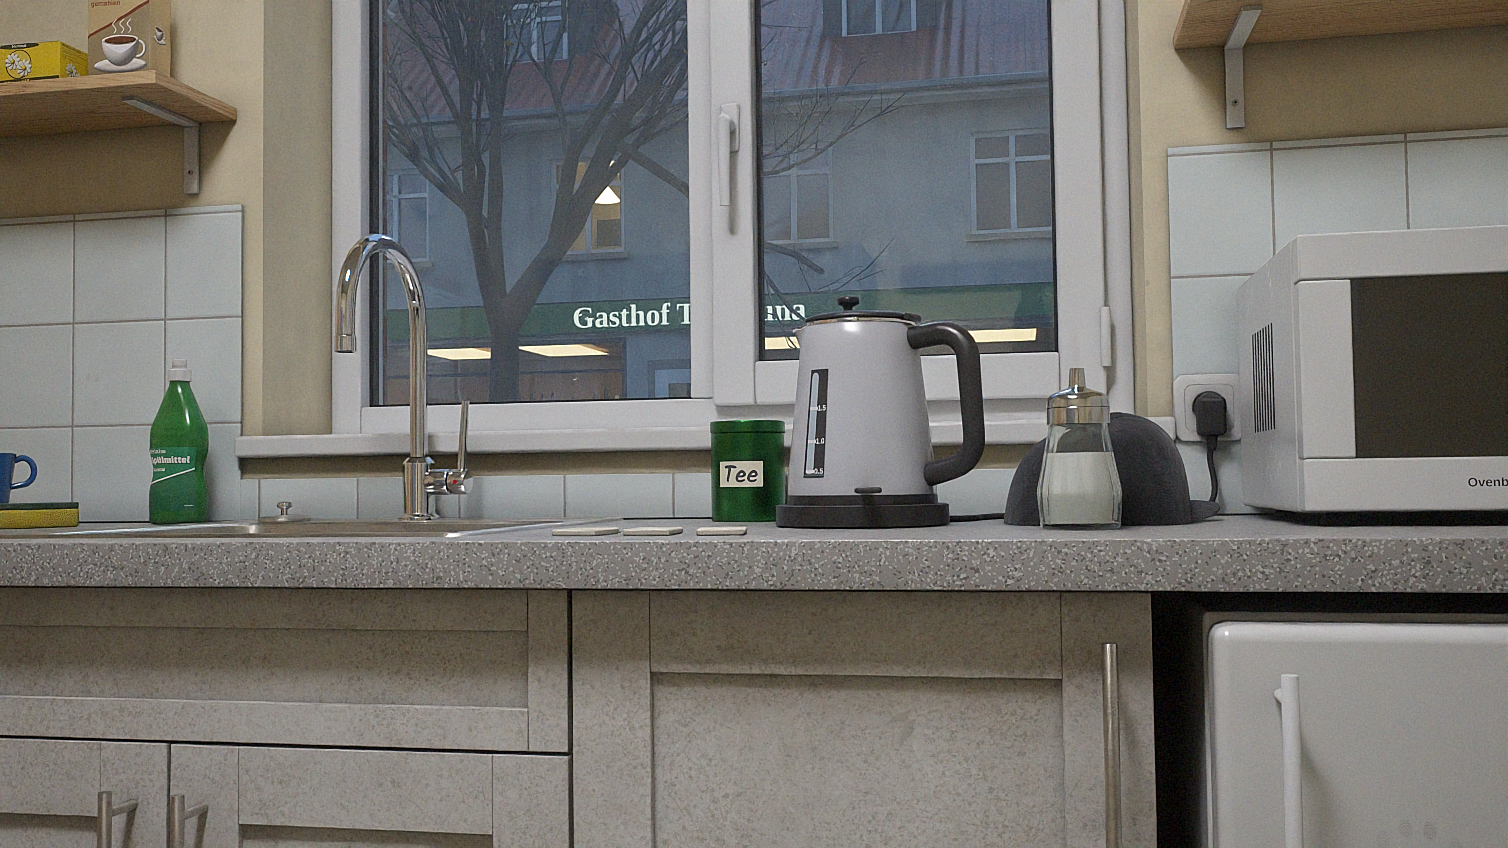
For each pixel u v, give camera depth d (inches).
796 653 43.08
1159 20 63.77
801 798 43.17
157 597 47.90
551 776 44.60
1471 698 36.97
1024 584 40.14
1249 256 62.25
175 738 47.53
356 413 79.50
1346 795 37.53
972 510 64.41
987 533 44.86
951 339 51.76
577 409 76.67
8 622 49.12
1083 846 41.01
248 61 73.72
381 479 70.82
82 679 48.74
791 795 43.24
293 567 45.11
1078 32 70.84
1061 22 71.04
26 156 76.41
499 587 43.57
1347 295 46.86
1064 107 70.84
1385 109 61.54
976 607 41.96
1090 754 41.07
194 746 47.36
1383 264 46.66
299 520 68.01
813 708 43.20
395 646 46.27
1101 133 71.24
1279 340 50.97
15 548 47.36
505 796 44.91
